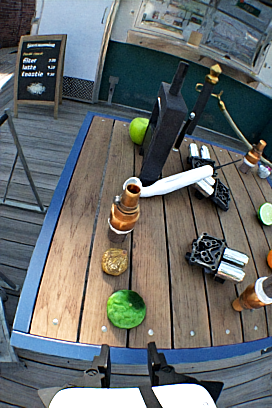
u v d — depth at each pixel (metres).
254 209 0.551
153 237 0.409
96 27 1.612
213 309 0.338
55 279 0.316
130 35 1.729
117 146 0.577
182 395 0.093
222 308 0.342
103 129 0.621
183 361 0.272
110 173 0.499
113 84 2.176
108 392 0.104
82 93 2.210
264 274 0.409
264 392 0.744
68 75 2.054
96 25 1.593
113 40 1.845
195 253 0.372
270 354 0.929
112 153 0.551
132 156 0.562
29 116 1.920
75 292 0.310
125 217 0.320
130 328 0.293
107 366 0.149
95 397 0.097
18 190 1.322
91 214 0.411
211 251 0.381
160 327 0.303
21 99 1.765
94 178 0.476
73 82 2.115
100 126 0.629
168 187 0.453
